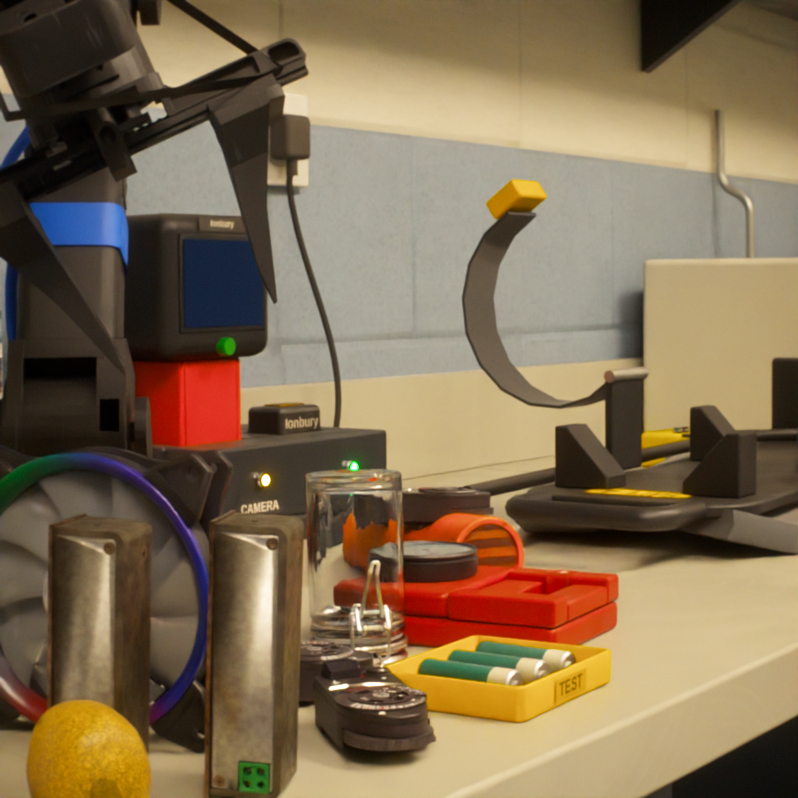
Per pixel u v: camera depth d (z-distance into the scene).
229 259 1.240
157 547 0.692
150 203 1.409
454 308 1.774
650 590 1.043
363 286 1.648
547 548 1.221
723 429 1.425
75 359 0.842
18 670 0.709
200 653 0.674
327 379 1.607
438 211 1.746
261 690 0.611
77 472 0.696
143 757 0.554
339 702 0.673
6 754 0.672
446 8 1.747
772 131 2.415
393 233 1.685
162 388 1.233
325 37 1.588
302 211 1.570
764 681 0.842
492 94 1.821
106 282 0.857
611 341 2.045
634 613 0.969
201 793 0.622
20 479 0.696
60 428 0.827
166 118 0.699
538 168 1.900
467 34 1.779
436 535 1.024
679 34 2.053
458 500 1.059
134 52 0.672
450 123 1.758
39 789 0.548
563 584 0.920
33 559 0.709
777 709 0.857
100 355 0.840
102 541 0.597
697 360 1.989
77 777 0.541
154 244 1.195
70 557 0.600
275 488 1.242
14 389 0.830
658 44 2.070
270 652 0.609
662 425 2.021
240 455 1.210
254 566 0.608
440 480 1.670
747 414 1.956
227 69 0.691
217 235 1.230
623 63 2.054
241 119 0.663
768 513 1.225
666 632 0.913
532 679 0.759
